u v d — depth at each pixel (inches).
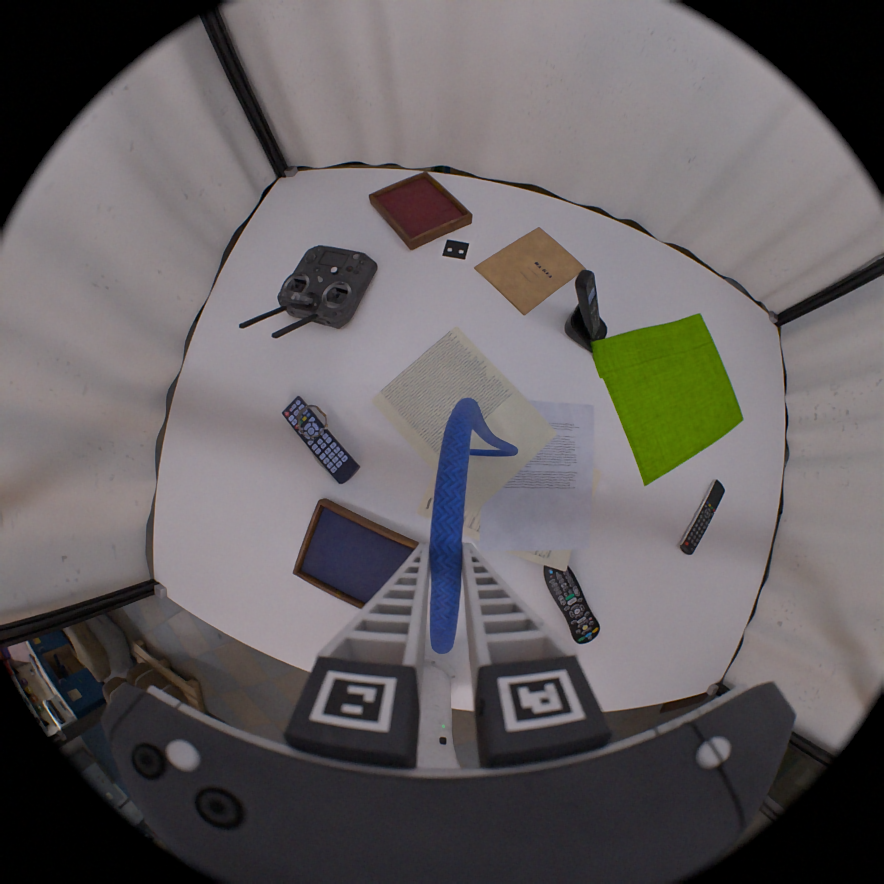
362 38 8.80
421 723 14.74
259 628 22.23
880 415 8.88
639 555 23.44
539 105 15.39
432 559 4.54
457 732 54.02
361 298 23.53
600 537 23.50
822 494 17.50
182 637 53.61
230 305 24.36
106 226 8.84
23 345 4.93
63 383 10.05
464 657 22.54
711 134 10.16
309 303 21.76
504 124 18.37
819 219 8.67
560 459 23.85
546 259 25.04
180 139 10.42
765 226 15.33
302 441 23.58
